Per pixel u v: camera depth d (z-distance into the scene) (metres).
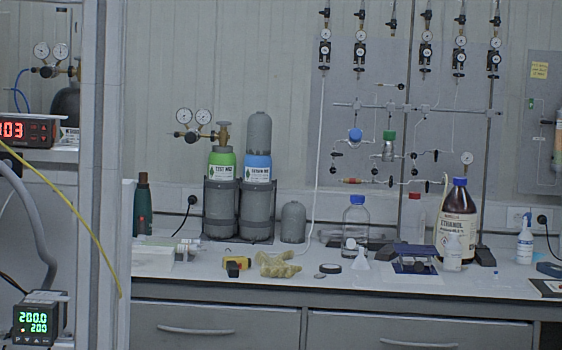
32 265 1.661
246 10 4.688
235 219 4.664
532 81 4.544
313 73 4.712
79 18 1.397
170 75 4.738
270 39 4.701
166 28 4.711
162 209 4.767
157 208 4.767
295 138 4.755
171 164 4.791
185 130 4.768
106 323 1.448
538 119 4.564
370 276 4.199
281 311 4.064
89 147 1.417
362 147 4.748
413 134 4.732
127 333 1.693
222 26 4.701
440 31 4.669
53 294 1.495
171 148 4.781
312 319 4.049
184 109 4.610
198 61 4.725
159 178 4.802
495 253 4.665
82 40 1.400
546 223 4.707
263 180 4.599
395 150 4.744
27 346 1.456
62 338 1.471
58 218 1.649
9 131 1.409
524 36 4.658
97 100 1.421
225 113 4.752
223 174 4.596
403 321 4.037
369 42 4.685
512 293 4.062
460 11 4.616
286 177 4.780
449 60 4.683
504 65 4.677
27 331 1.437
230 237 4.671
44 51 4.586
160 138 4.777
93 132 1.414
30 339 1.436
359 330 4.048
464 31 4.665
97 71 1.416
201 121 4.615
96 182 1.436
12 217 1.652
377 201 4.726
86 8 1.392
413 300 4.027
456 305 4.024
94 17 1.393
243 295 4.049
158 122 4.768
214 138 4.617
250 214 4.617
